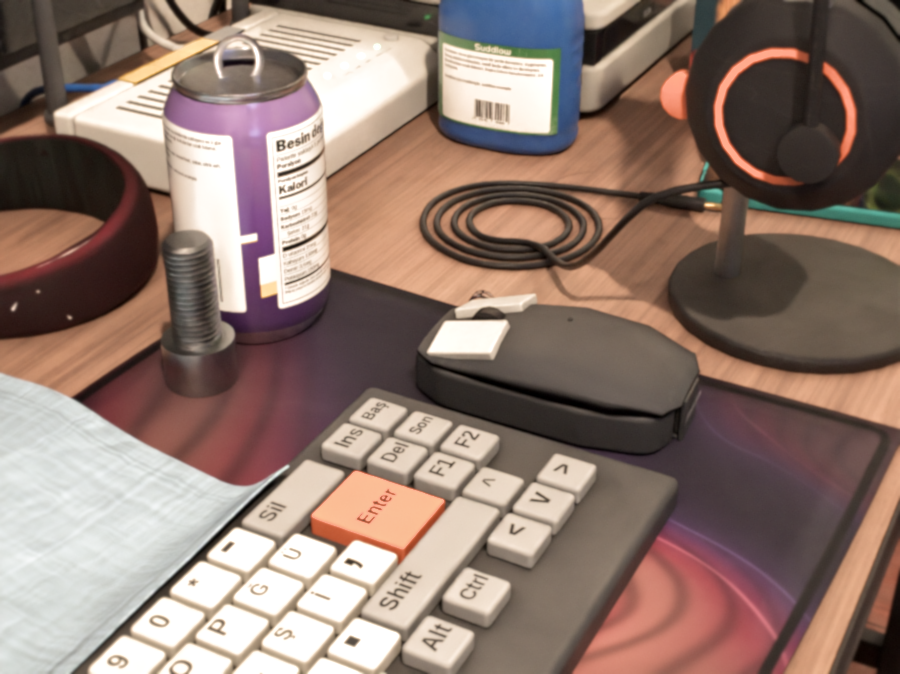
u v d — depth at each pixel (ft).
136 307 2.065
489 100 2.505
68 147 2.256
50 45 2.393
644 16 2.792
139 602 1.396
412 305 2.053
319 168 1.869
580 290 2.116
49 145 2.268
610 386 1.700
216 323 1.827
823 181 1.646
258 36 2.757
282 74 1.845
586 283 2.135
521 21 2.411
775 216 2.338
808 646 1.460
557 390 1.717
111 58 3.051
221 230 1.836
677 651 1.438
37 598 1.469
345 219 2.321
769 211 2.355
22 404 1.774
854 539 1.611
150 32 2.865
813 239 2.208
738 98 1.647
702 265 2.131
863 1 1.671
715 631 1.463
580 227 2.282
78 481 1.652
